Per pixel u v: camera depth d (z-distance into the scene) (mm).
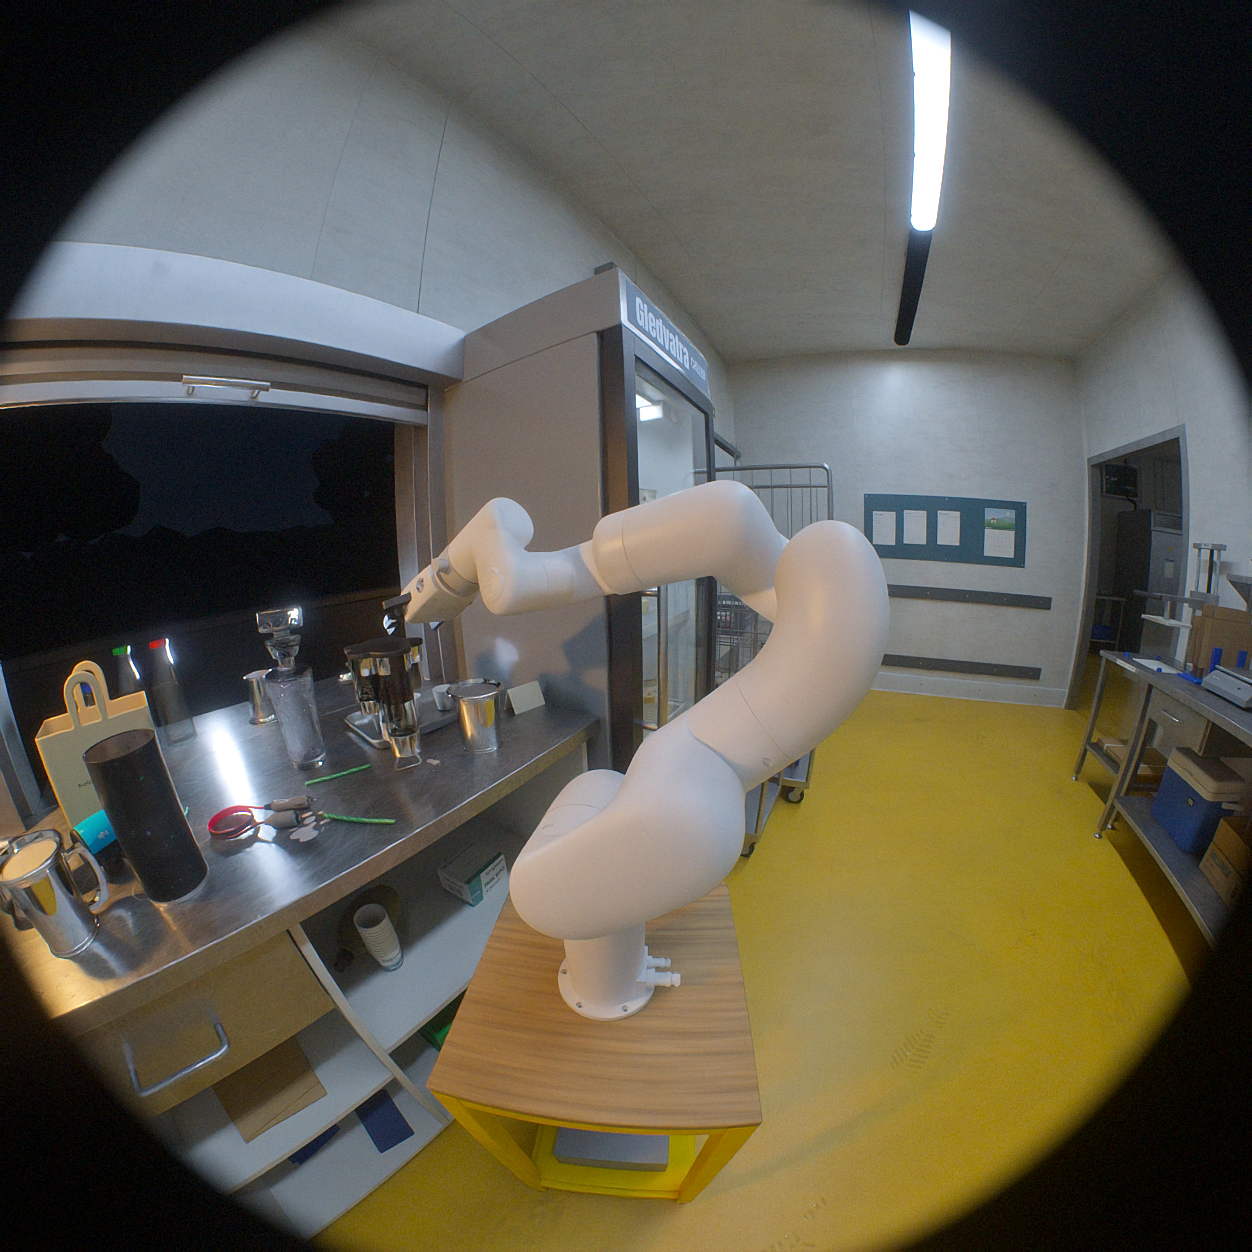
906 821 1682
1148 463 2977
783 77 650
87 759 235
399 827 511
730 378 3676
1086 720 2177
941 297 1858
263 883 356
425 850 1035
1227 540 671
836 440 3306
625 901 244
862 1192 312
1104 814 1084
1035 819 1398
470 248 1059
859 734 2677
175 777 528
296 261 625
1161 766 992
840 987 933
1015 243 1081
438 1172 430
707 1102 257
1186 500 961
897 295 2001
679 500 360
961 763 2076
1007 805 1575
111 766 238
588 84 770
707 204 1492
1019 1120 293
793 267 1963
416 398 963
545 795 1019
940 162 776
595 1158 418
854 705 258
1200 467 796
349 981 581
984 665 2911
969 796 1744
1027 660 2684
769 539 361
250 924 293
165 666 1299
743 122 921
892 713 2955
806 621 258
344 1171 327
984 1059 515
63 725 316
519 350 867
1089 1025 407
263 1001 289
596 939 353
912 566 3171
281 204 525
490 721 740
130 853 246
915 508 3054
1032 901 968
